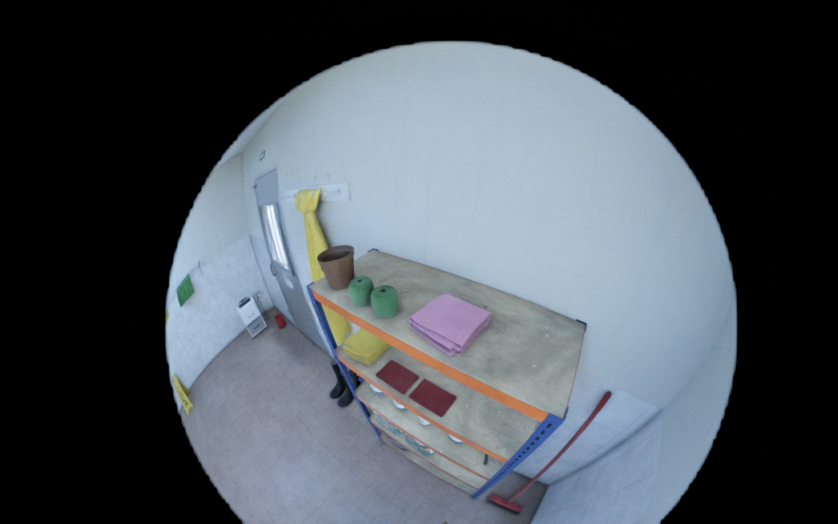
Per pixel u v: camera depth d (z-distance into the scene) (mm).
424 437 1054
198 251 1386
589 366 722
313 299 762
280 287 2262
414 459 1571
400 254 909
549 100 319
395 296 605
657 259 412
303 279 1652
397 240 873
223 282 2015
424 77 389
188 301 1434
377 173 720
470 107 429
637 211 384
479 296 722
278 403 1860
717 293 291
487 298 716
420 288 743
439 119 492
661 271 419
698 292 354
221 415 1531
